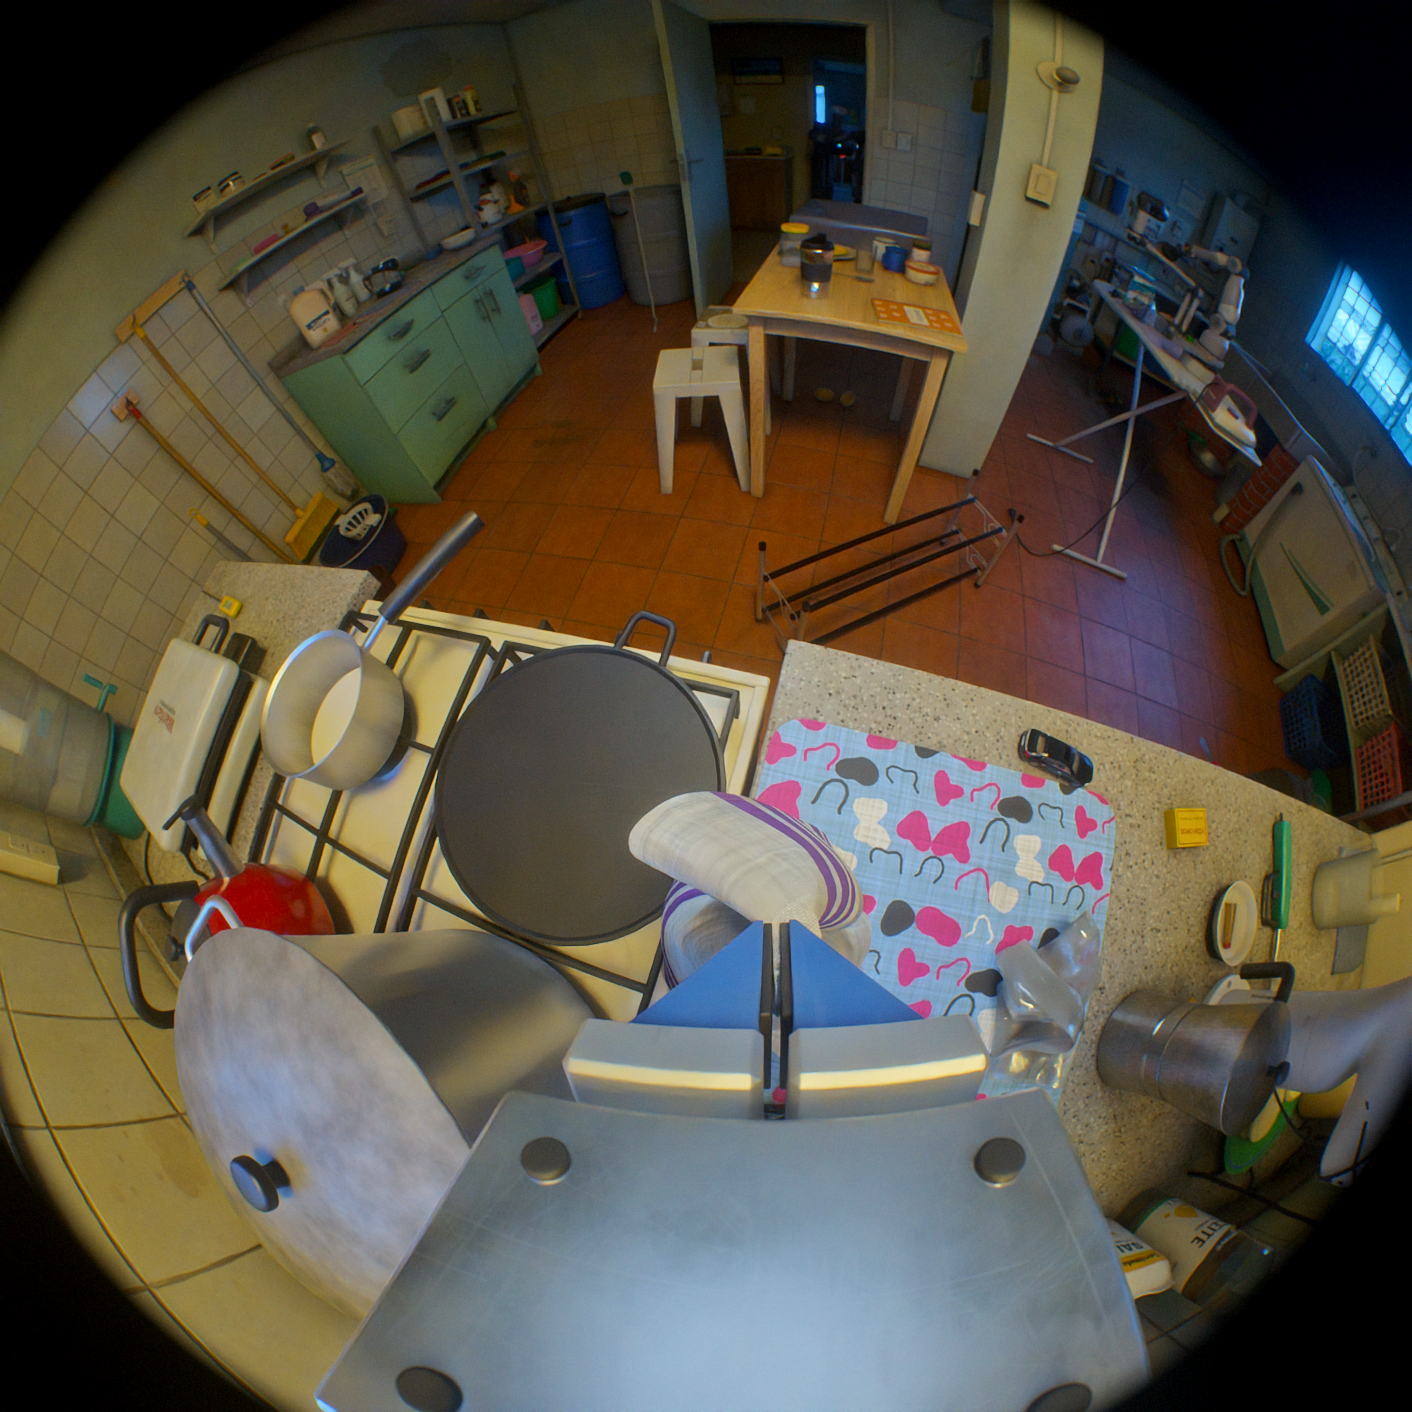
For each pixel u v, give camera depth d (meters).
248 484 1.180
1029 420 1.689
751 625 1.420
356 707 0.339
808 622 1.405
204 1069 0.118
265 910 0.282
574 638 0.458
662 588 1.499
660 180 1.672
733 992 0.076
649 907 0.331
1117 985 0.273
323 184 0.636
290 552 1.497
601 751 0.375
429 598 1.610
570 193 1.791
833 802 0.361
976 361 1.091
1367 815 0.229
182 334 0.586
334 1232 0.089
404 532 1.771
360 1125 0.115
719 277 2.074
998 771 0.352
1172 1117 0.201
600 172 1.628
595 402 1.926
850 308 0.878
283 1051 0.125
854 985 0.074
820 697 0.393
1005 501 1.513
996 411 1.231
